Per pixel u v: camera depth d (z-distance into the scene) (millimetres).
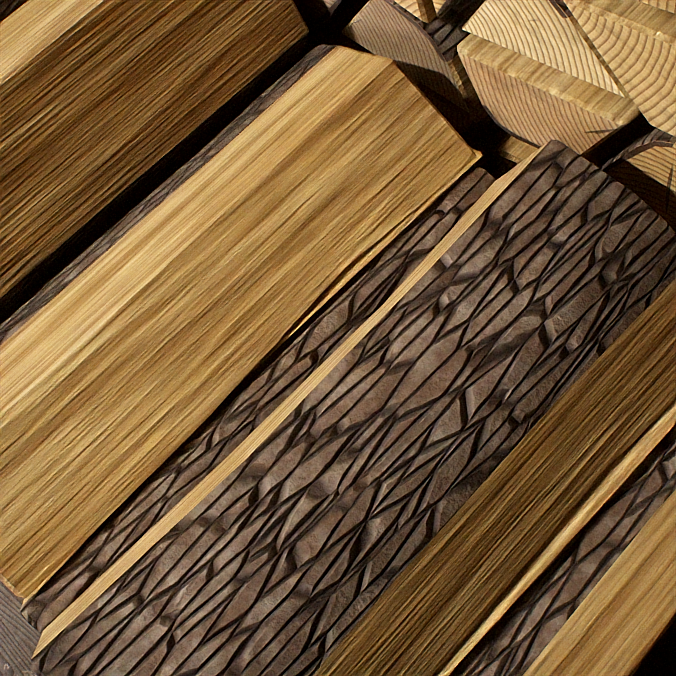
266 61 692
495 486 516
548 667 518
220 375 599
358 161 633
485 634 533
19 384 576
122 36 629
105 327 583
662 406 562
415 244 636
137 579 484
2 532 558
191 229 611
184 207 629
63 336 590
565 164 560
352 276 627
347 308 621
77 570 566
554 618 528
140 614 477
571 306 530
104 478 575
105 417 578
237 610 475
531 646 523
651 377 554
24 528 561
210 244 605
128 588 483
